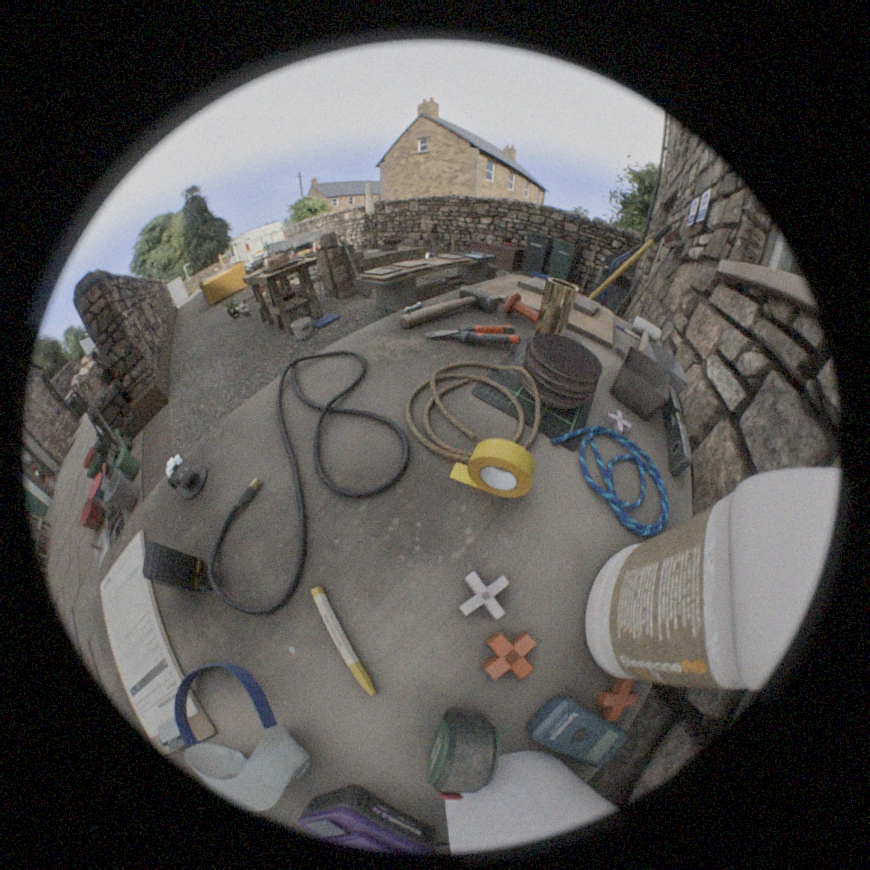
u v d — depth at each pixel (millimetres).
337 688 131
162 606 129
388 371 382
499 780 52
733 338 237
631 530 216
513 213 3363
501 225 3752
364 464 275
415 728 111
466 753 65
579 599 181
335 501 246
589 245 2997
